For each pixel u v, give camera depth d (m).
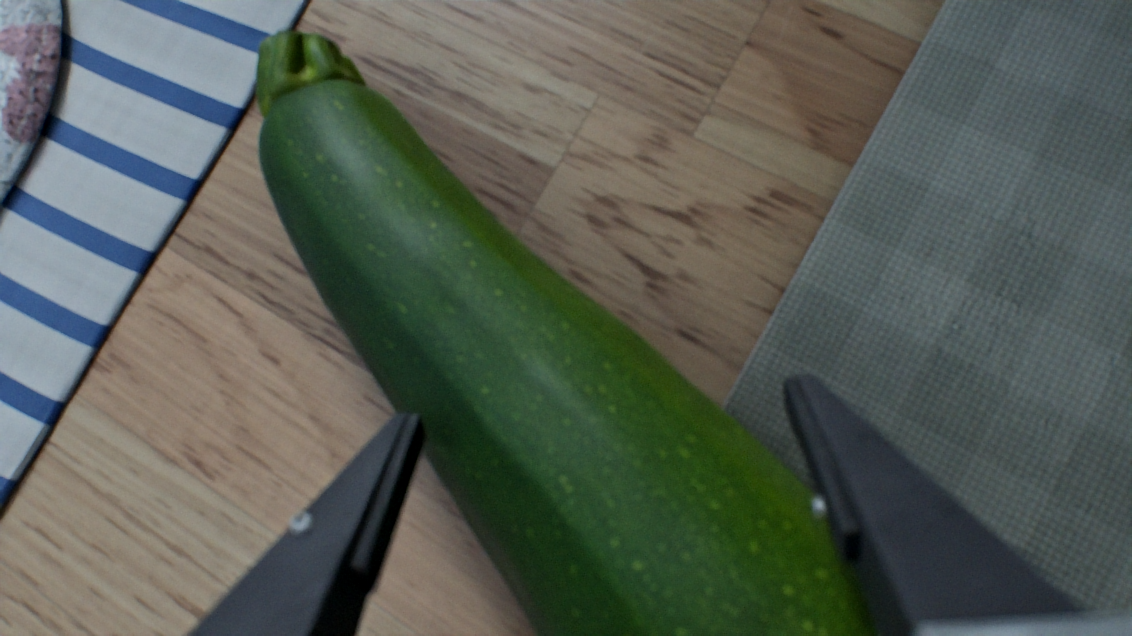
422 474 0.159
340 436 0.163
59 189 0.183
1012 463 0.135
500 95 0.173
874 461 0.090
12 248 0.182
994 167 0.145
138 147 0.182
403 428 0.115
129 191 0.181
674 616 0.093
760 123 0.162
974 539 0.077
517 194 0.167
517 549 0.109
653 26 0.170
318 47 0.151
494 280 0.123
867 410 0.141
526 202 0.167
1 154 0.181
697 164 0.162
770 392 0.144
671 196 0.162
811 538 0.099
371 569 0.092
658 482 0.101
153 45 0.187
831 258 0.147
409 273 0.125
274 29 0.184
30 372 0.176
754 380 0.145
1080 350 0.137
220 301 0.174
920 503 0.083
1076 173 0.143
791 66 0.163
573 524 0.102
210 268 0.176
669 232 0.160
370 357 0.131
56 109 0.188
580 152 0.167
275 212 0.176
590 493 0.102
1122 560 0.130
